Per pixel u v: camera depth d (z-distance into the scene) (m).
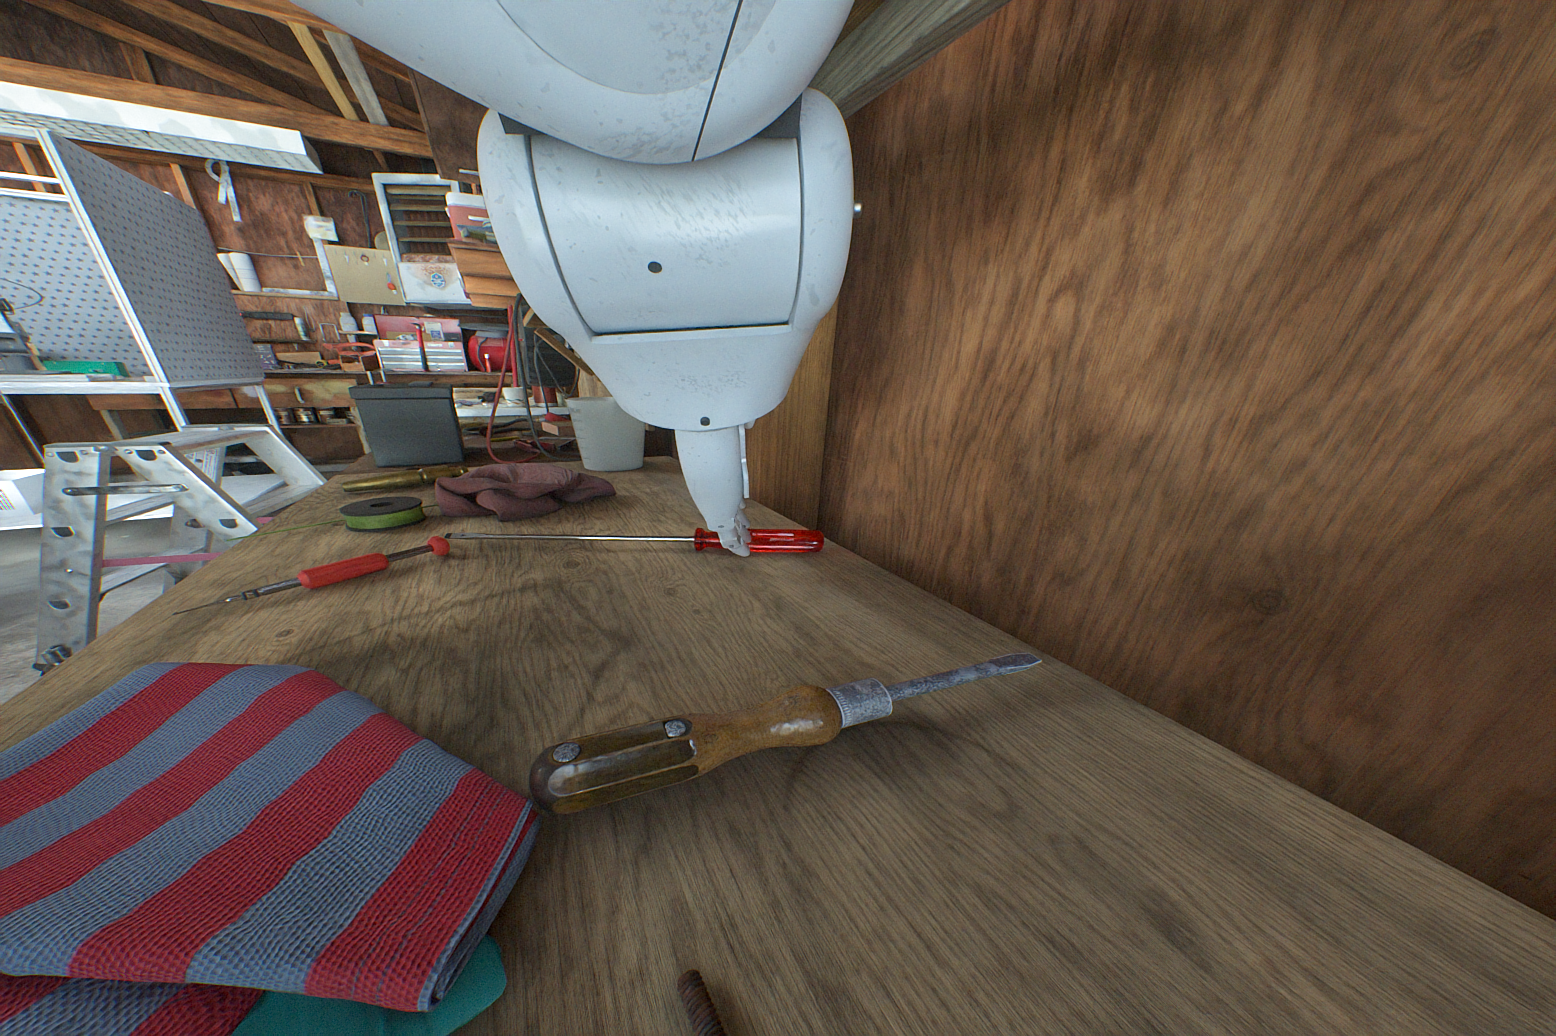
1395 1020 0.114
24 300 2.216
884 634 0.278
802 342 0.178
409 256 3.179
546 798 0.153
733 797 0.170
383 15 0.086
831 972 0.121
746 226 0.131
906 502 0.472
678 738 0.169
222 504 1.199
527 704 0.215
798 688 0.196
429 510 0.499
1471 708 0.199
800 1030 0.110
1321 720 0.239
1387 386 0.204
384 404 0.749
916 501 0.460
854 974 0.121
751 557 0.389
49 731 0.173
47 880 0.119
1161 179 0.258
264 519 1.573
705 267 0.138
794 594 0.326
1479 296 0.182
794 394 0.531
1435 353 0.192
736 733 0.177
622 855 0.149
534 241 0.127
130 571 1.364
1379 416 0.207
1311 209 0.214
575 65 0.090
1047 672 0.245
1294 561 0.238
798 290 0.147
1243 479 0.250
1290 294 0.224
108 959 0.100
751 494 0.579
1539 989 0.120
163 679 0.196
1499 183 0.174
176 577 1.570
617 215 0.127
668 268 0.137
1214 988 0.119
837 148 0.123
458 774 0.161
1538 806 0.189
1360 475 0.215
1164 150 0.255
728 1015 0.113
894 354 0.452
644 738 0.168
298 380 3.071
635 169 0.123
